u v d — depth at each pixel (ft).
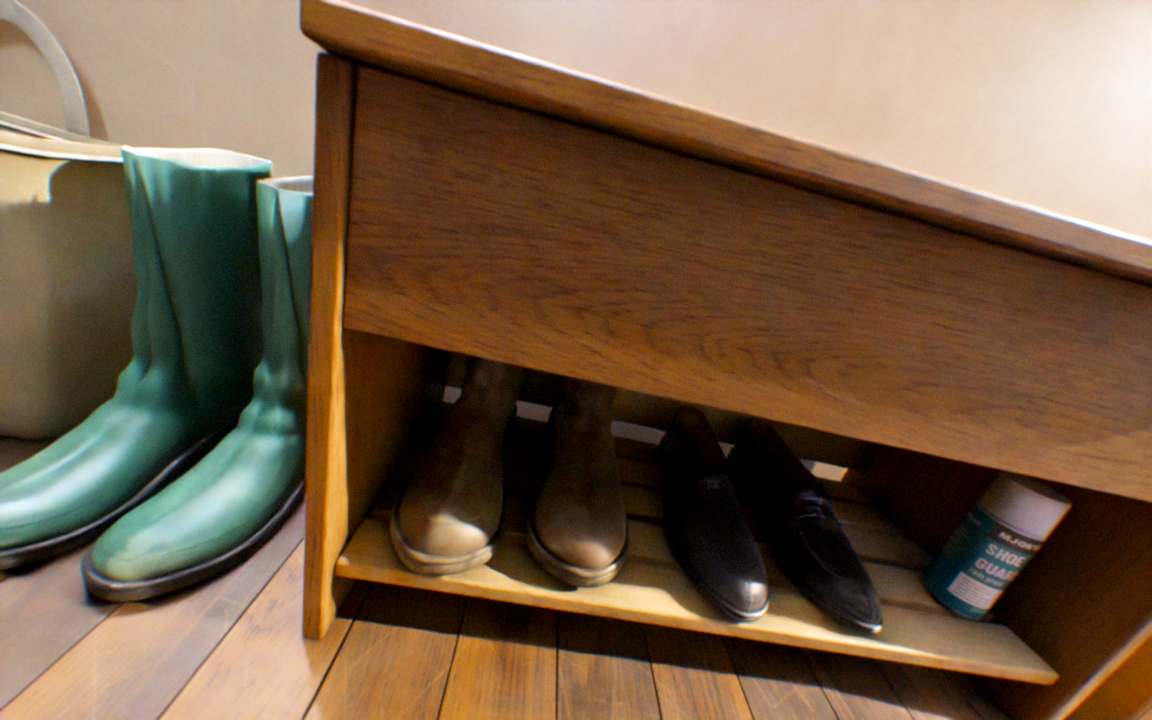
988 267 0.760
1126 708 1.250
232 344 1.495
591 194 0.700
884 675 1.355
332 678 0.978
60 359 1.344
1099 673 1.163
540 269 0.743
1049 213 0.675
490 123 0.660
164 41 1.529
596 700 1.072
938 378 0.839
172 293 1.302
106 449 1.215
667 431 1.817
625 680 1.138
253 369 1.620
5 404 1.354
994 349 0.819
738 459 1.866
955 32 1.576
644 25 1.546
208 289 1.351
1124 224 1.845
